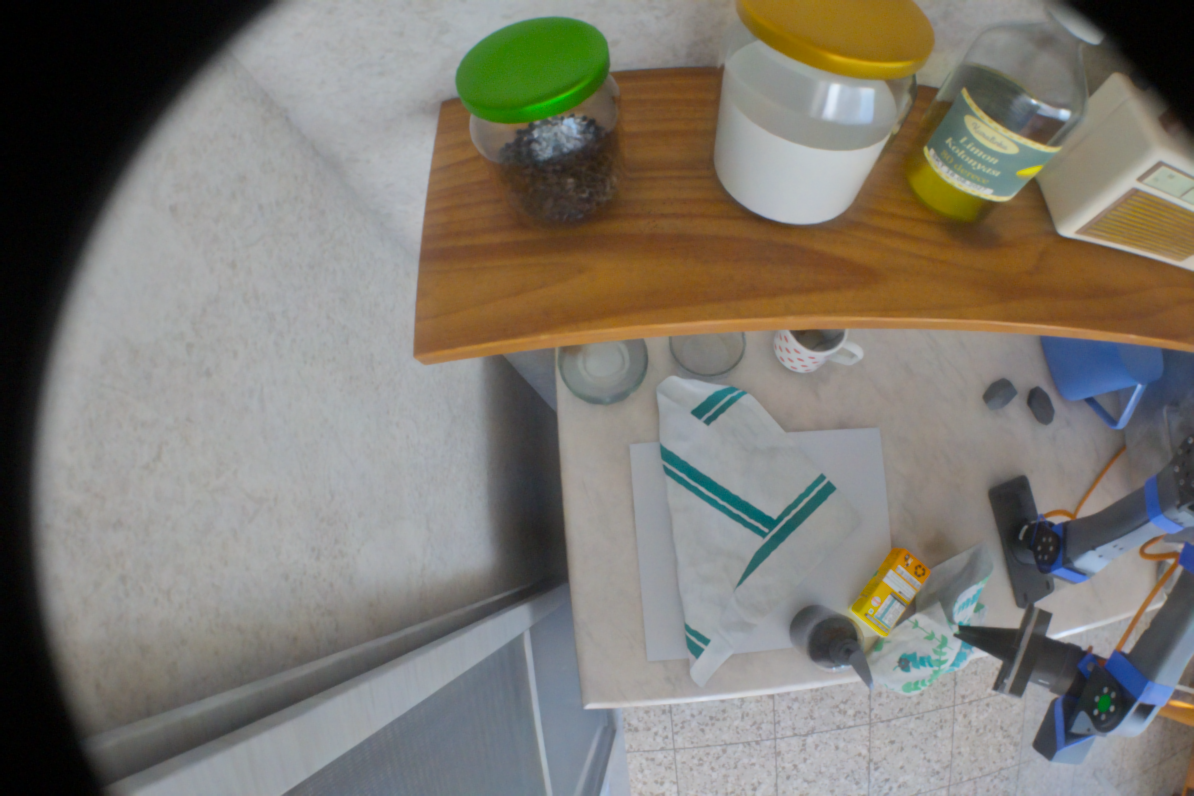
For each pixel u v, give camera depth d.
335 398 0.373
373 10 0.193
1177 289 0.291
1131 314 0.288
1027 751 1.558
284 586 0.294
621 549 0.718
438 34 0.230
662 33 0.262
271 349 0.287
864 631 0.709
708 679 0.709
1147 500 0.435
